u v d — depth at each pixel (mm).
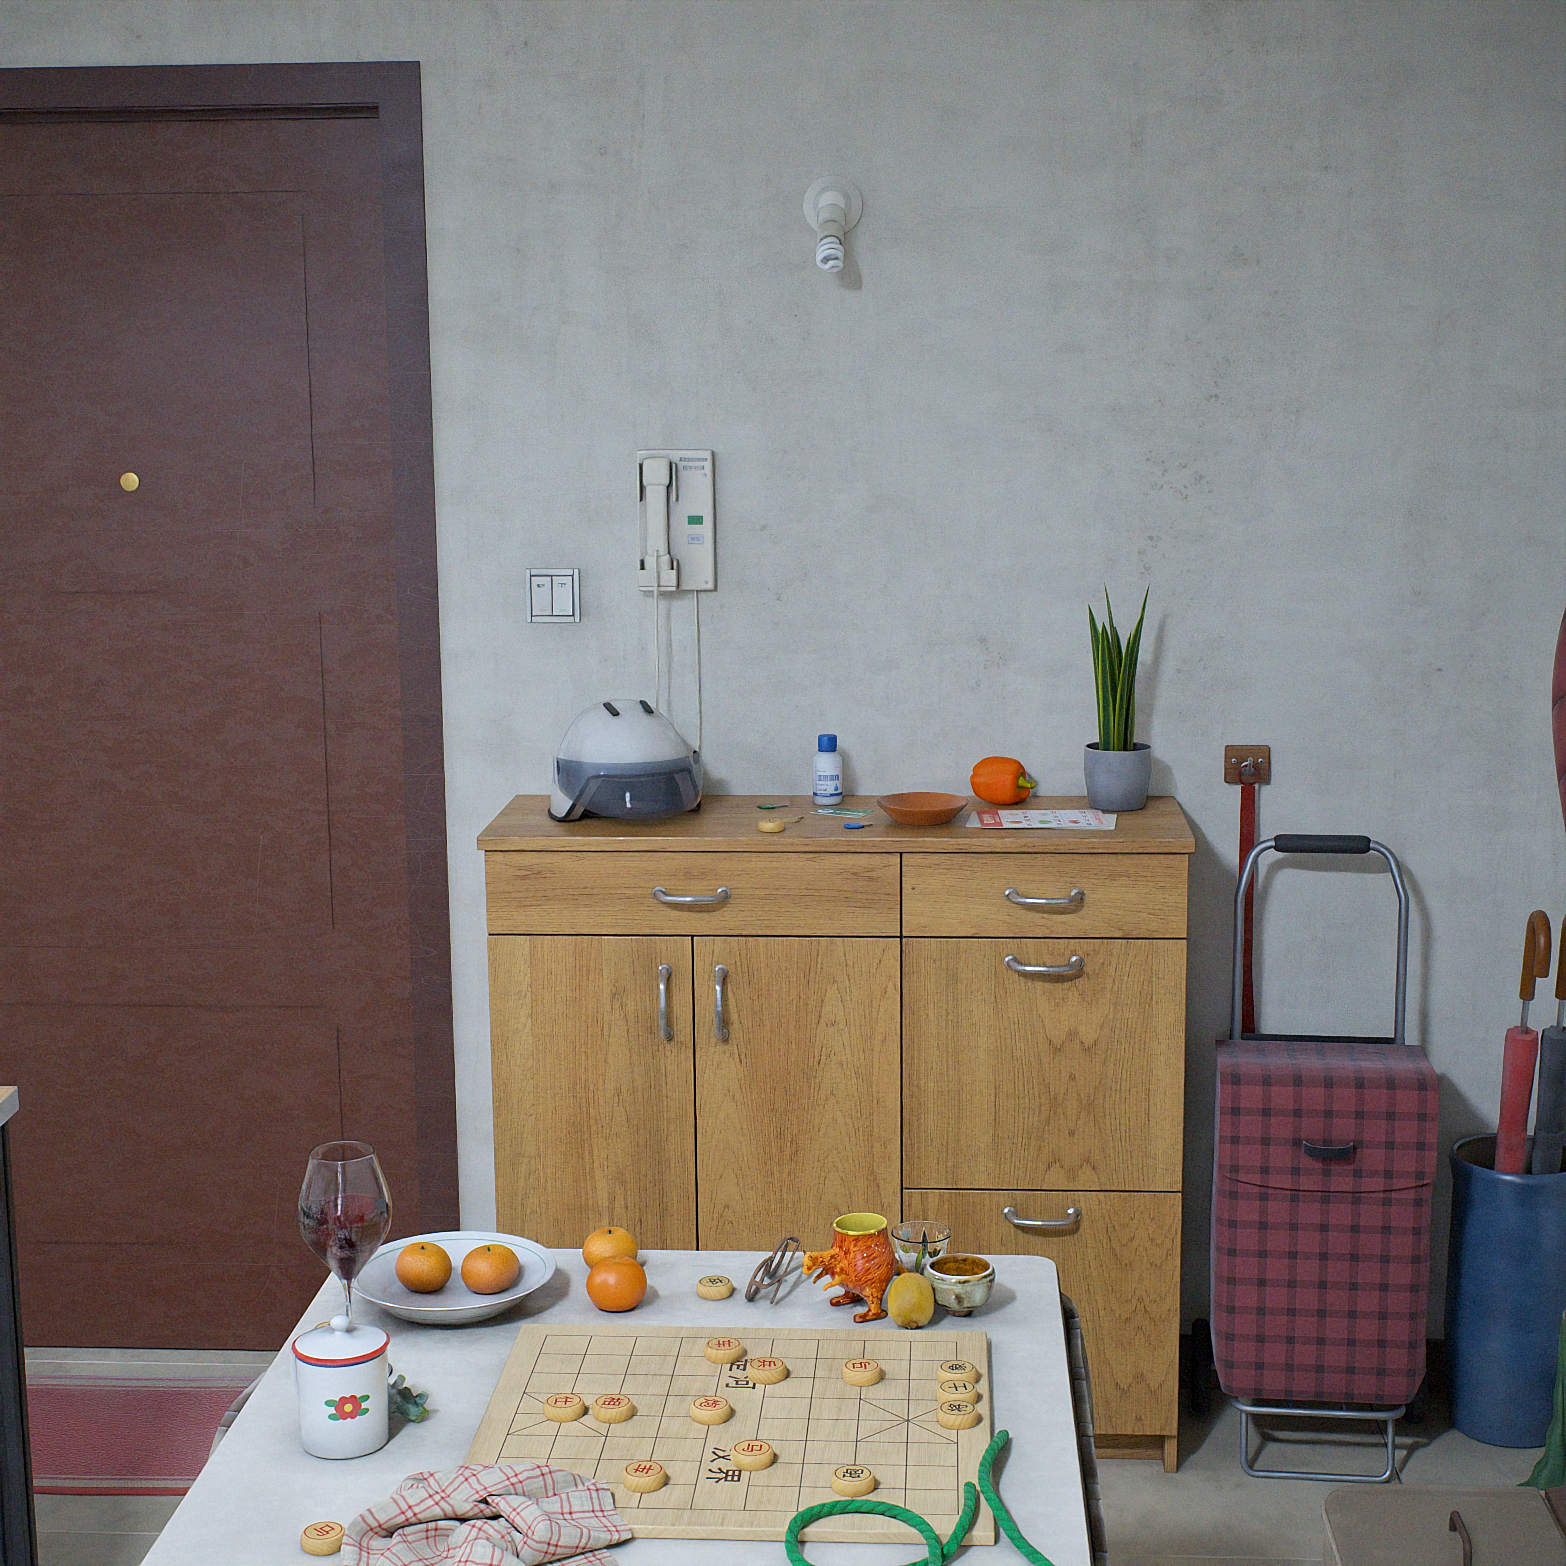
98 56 3841
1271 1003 3987
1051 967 3602
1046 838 3606
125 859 4142
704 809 3847
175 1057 4198
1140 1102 3675
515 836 3657
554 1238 3772
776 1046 3696
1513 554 3837
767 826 3663
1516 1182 3776
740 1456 2203
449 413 3904
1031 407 3845
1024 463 3861
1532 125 3723
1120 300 3807
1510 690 3874
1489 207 3748
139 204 3951
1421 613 3862
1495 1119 3997
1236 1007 3873
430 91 3818
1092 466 3855
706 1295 2623
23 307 3989
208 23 3822
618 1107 3728
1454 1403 3923
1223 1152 3690
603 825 3730
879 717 3946
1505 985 3957
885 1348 2466
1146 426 3838
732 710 3959
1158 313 3807
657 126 3806
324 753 4088
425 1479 2155
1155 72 3745
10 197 3962
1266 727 3909
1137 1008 3650
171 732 4098
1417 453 3819
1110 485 3858
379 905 4127
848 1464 2214
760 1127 3720
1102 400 3836
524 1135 3746
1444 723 3890
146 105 3840
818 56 3772
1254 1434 3928
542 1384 2389
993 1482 2203
